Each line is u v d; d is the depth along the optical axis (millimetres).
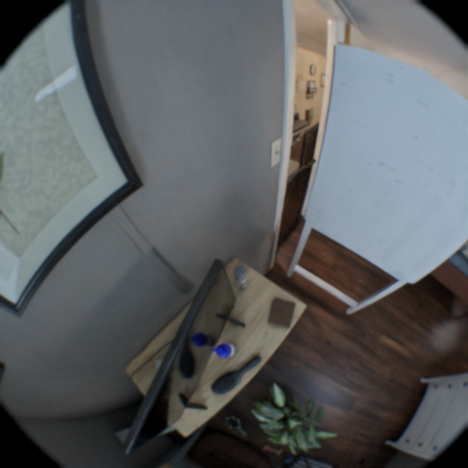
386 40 463
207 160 412
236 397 965
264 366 1116
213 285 369
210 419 837
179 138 315
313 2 225
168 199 381
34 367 132
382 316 1206
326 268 1589
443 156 246
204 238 577
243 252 912
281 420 668
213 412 418
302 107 2908
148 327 549
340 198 665
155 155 295
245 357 557
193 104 287
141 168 286
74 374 277
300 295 1456
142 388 458
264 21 216
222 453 589
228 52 246
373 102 322
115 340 421
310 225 946
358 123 407
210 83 279
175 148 322
